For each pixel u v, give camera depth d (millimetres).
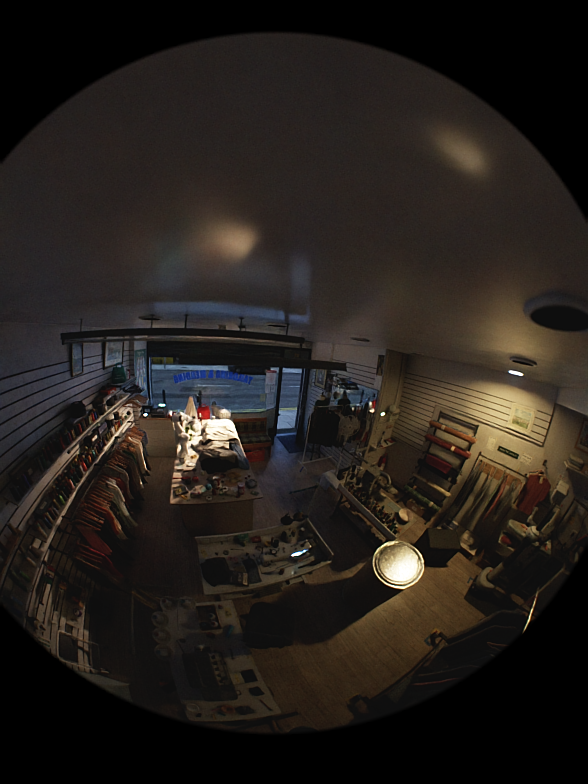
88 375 1585
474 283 191
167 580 1087
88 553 566
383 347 2811
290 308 910
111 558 919
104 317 1024
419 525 1951
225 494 2001
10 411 364
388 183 91
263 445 4212
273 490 3189
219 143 65
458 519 1587
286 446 4922
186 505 1745
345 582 1293
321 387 4671
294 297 683
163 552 1467
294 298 699
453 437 2146
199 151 71
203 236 250
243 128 50
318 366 2447
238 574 989
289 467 3985
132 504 1849
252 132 56
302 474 3745
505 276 111
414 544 1602
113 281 385
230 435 3179
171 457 3685
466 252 131
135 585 369
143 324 1861
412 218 130
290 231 237
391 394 3197
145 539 1553
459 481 1839
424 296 366
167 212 162
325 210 170
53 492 652
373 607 784
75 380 1303
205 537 1275
